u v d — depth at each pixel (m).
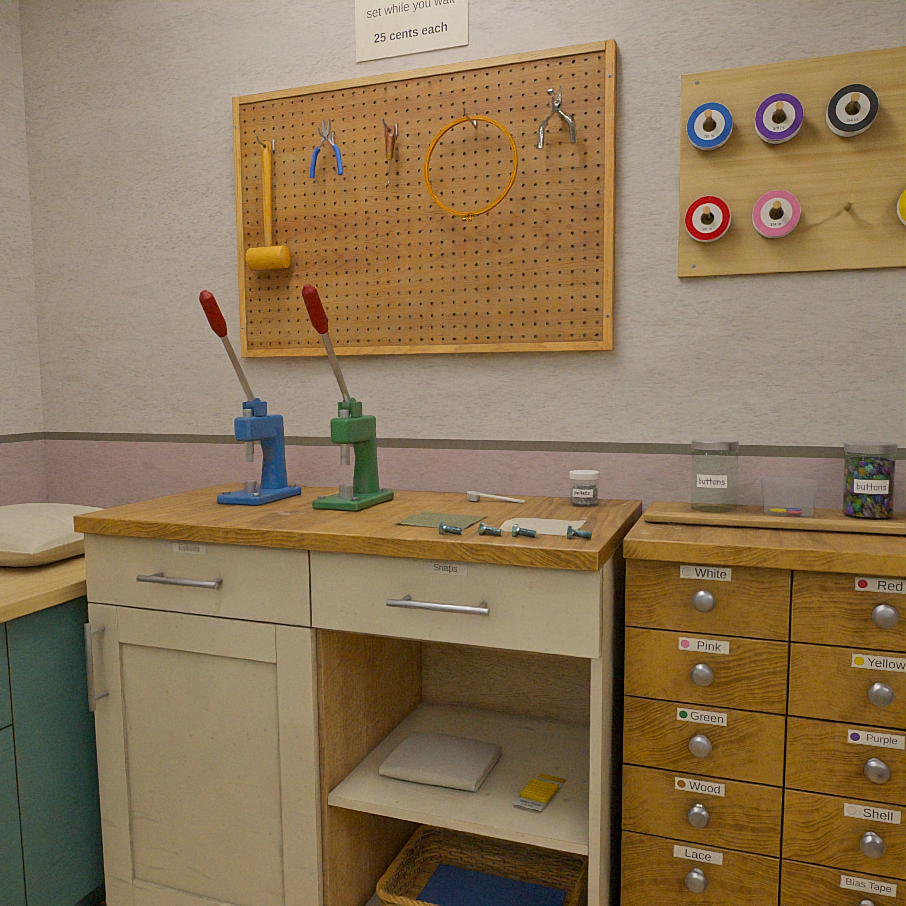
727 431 1.577
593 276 1.612
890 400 1.473
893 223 1.430
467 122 1.669
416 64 1.720
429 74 1.683
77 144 2.053
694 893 1.293
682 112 1.533
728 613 1.230
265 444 1.707
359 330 1.803
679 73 1.541
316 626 1.372
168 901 1.554
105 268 2.062
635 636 1.284
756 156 1.496
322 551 1.353
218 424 1.990
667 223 1.576
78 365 2.125
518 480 1.736
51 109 2.071
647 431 1.631
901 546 1.173
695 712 1.263
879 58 1.411
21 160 2.098
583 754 1.570
